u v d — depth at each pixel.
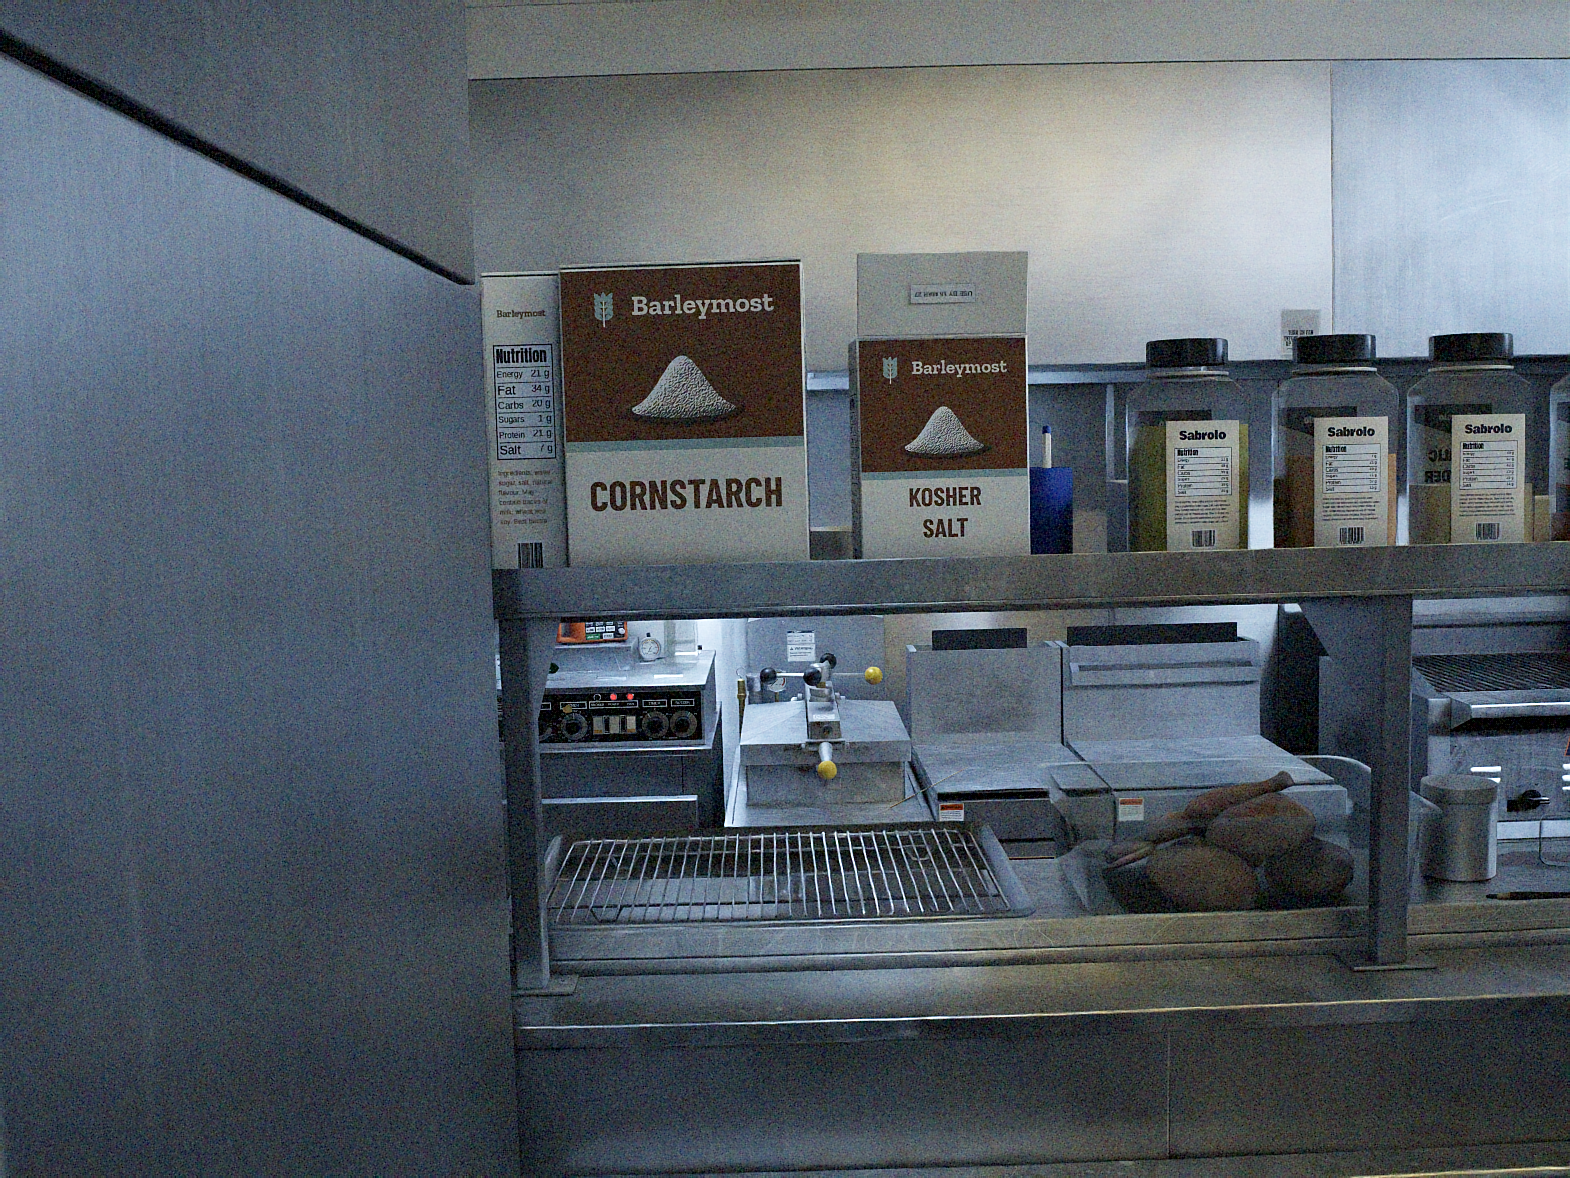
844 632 4.204
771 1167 1.181
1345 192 3.323
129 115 0.524
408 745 0.860
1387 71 3.300
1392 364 4.501
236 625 0.593
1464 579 1.195
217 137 0.583
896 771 3.568
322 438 0.712
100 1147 0.458
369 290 0.801
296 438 0.673
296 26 0.683
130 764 0.491
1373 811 1.237
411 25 0.906
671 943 1.283
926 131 3.313
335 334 0.737
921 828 1.619
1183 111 3.308
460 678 1.004
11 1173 0.404
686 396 1.197
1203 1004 1.169
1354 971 1.228
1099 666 3.960
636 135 3.314
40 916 0.427
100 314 0.477
